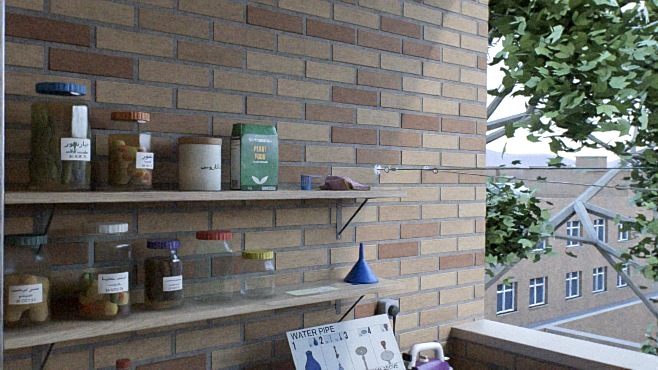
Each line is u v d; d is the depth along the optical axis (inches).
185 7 69.21
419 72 93.77
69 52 61.35
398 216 91.37
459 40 99.86
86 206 62.65
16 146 58.46
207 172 64.54
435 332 97.09
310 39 80.61
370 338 80.25
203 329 71.38
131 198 57.57
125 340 65.55
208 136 71.41
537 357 87.88
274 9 76.96
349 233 85.29
